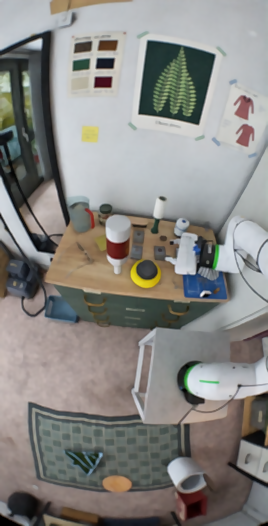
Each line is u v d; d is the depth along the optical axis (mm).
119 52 262
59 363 1066
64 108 441
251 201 635
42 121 462
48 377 970
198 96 392
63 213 899
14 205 836
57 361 1072
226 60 236
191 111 449
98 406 905
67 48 215
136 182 750
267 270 292
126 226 456
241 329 786
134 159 651
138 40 218
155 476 483
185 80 346
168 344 625
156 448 696
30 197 804
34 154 589
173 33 181
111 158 649
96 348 1201
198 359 592
